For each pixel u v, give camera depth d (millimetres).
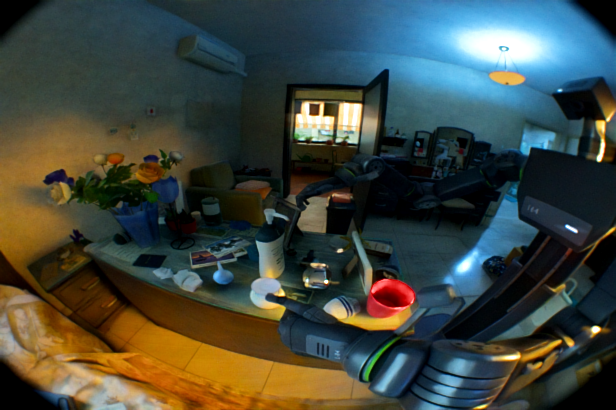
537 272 357
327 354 128
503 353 52
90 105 764
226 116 2387
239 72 2201
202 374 553
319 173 5110
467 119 2147
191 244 698
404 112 2313
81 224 885
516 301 388
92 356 255
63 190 270
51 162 634
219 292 477
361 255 486
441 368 63
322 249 730
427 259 1675
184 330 683
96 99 785
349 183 492
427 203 614
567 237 217
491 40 916
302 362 614
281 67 2289
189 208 1979
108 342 556
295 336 151
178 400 255
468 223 2467
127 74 906
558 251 308
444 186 561
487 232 2174
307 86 2374
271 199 2128
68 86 547
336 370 659
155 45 959
